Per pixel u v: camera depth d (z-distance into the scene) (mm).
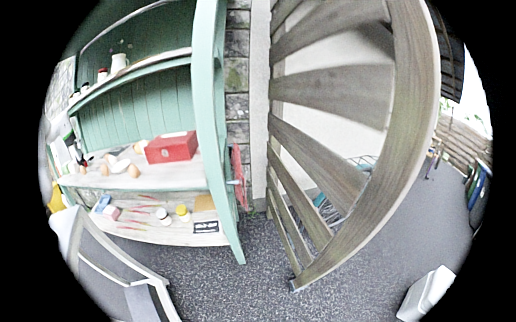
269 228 1077
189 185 347
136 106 544
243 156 946
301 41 312
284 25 510
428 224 646
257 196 1159
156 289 332
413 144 106
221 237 590
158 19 330
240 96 758
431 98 65
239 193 515
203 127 307
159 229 548
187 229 599
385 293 313
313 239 368
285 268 732
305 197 424
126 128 571
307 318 352
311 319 340
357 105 193
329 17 173
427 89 67
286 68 738
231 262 763
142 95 532
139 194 758
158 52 451
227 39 574
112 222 436
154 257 625
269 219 1171
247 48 630
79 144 218
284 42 423
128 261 262
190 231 580
